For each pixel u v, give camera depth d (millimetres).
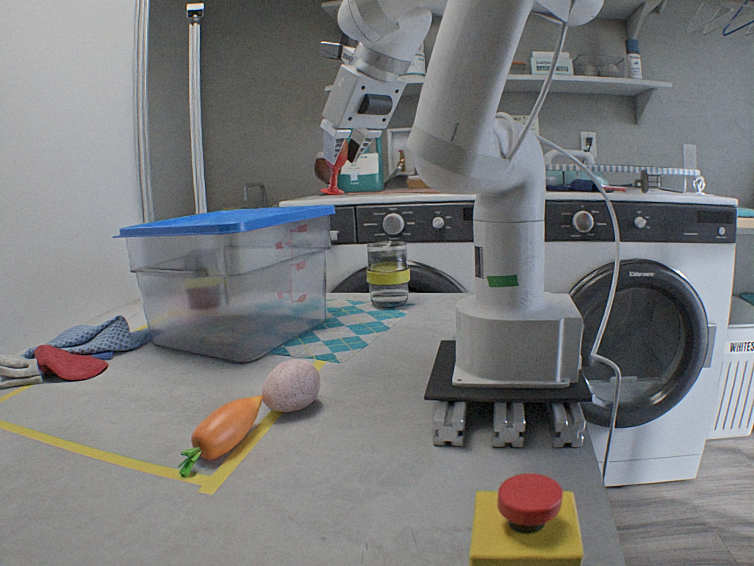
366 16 513
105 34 969
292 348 782
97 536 327
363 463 453
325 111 649
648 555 1113
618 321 1819
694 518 1214
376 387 624
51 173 870
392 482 420
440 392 515
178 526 354
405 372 667
